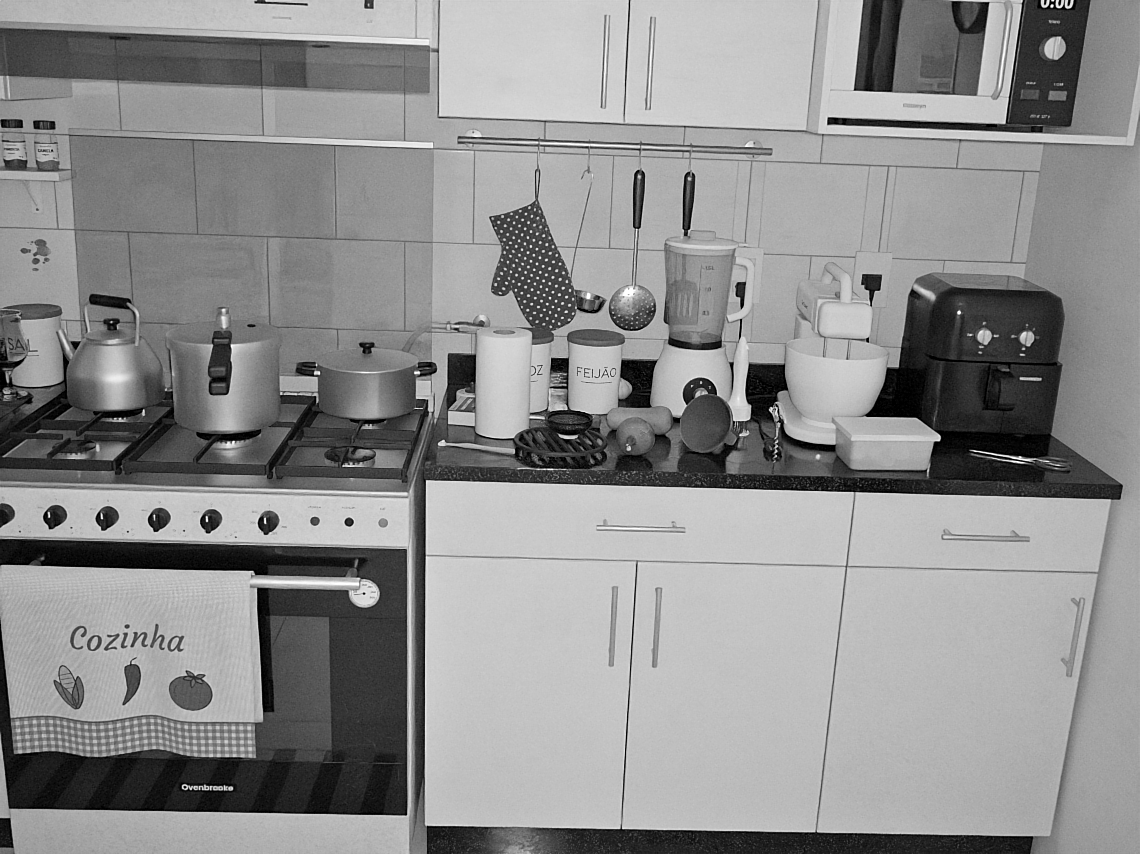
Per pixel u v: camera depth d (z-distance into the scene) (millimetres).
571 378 2491
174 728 2114
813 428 2344
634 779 2361
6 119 2450
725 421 2299
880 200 2610
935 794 2389
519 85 2201
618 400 2606
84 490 2058
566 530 2203
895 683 2313
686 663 2289
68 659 2068
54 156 2469
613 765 2350
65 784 2223
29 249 2592
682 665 2290
